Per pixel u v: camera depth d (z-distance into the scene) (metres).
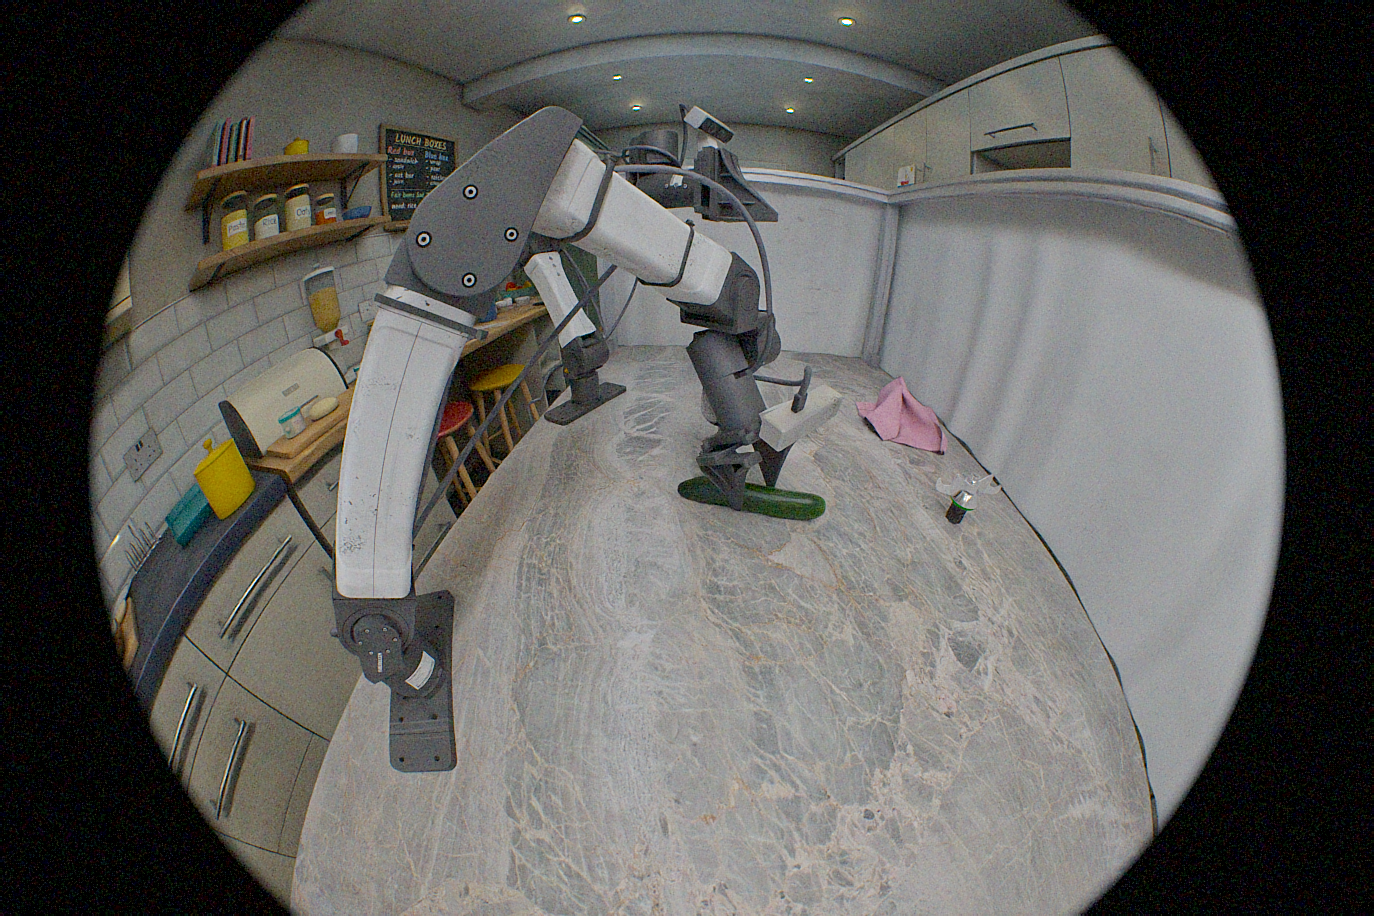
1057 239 0.260
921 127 0.980
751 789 0.184
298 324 0.656
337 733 0.153
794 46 0.842
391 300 0.117
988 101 0.490
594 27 0.727
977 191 0.373
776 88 1.415
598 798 0.176
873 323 0.941
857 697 0.239
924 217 0.628
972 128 0.661
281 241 0.394
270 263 0.448
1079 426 0.291
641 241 0.217
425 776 0.157
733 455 0.359
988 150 0.662
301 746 0.265
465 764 0.178
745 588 0.347
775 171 0.717
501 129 1.449
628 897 0.109
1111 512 0.228
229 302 0.330
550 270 0.572
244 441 0.407
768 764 0.200
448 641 0.265
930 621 0.291
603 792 0.180
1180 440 0.109
